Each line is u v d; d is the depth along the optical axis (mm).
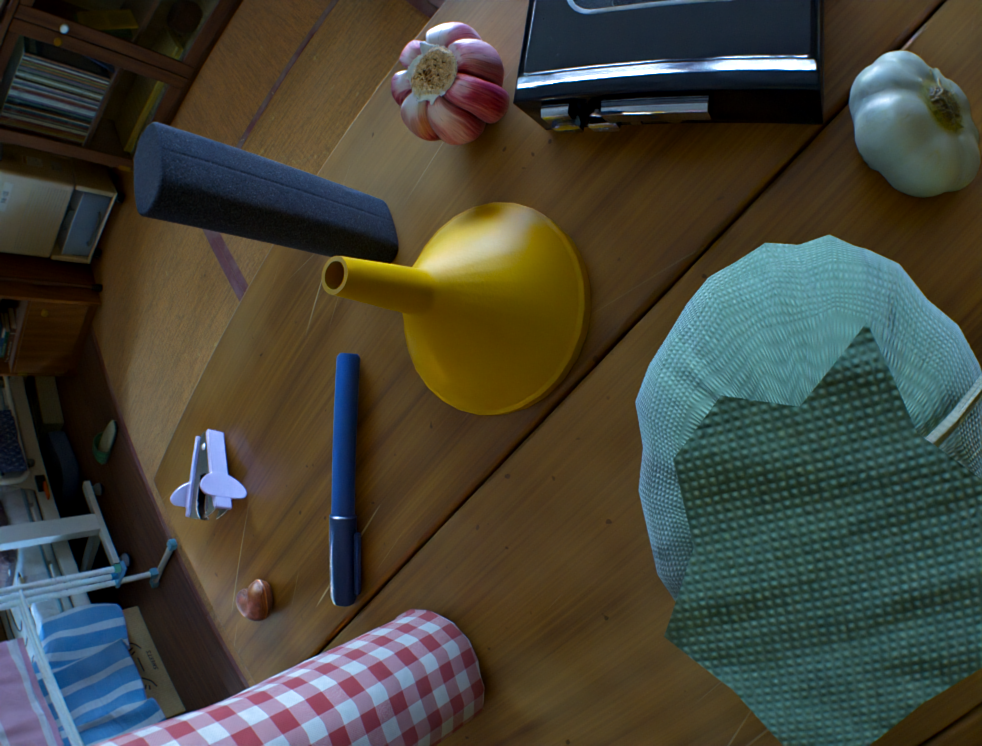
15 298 1556
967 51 163
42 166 1498
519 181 245
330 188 240
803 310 123
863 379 82
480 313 209
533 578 246
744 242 204
